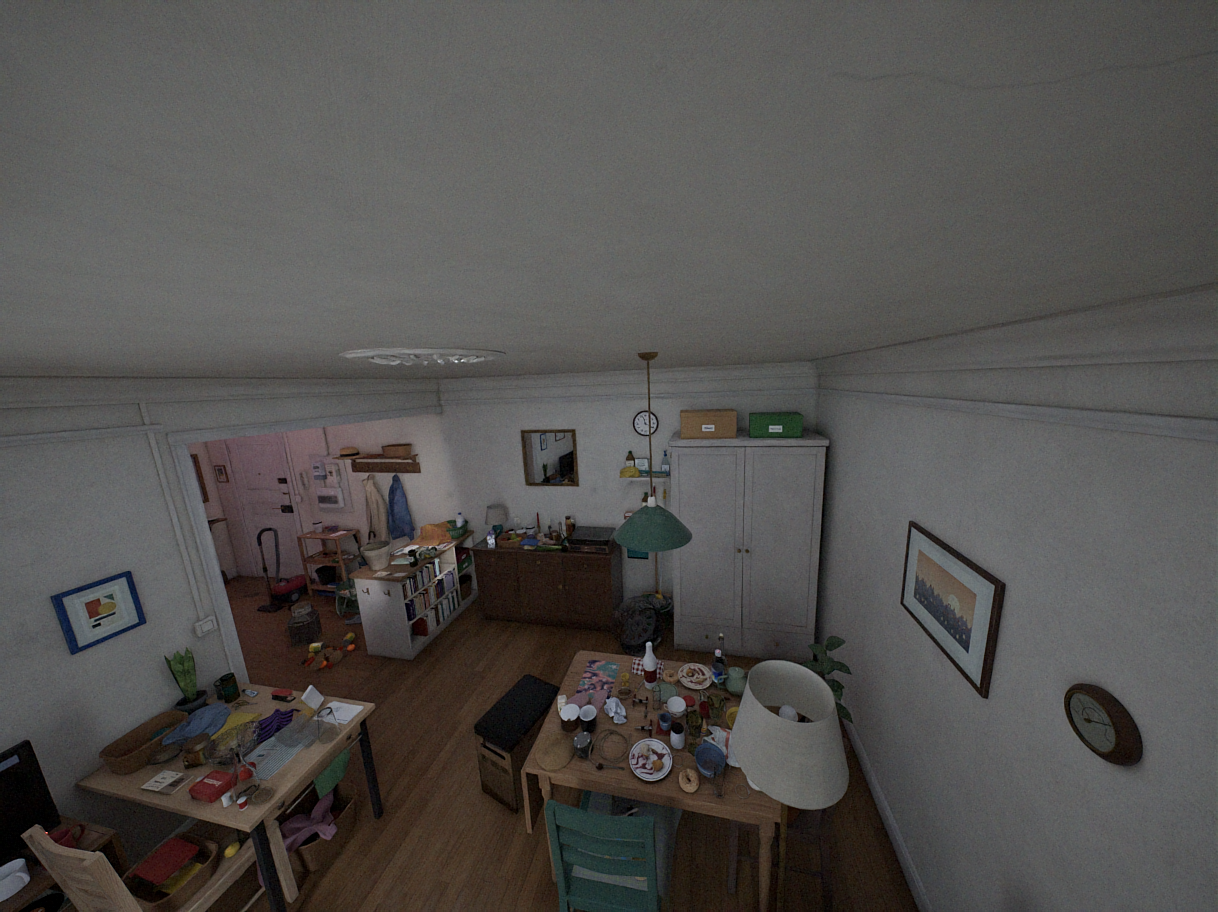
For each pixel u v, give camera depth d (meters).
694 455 3.178
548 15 0.132
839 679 2.887
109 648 1.920
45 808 1.639
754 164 0.229
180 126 0.180
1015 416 1.239
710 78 0.163
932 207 0.301
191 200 0.246
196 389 2.203
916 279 0.537
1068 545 1.069
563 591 3.852
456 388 4.163
